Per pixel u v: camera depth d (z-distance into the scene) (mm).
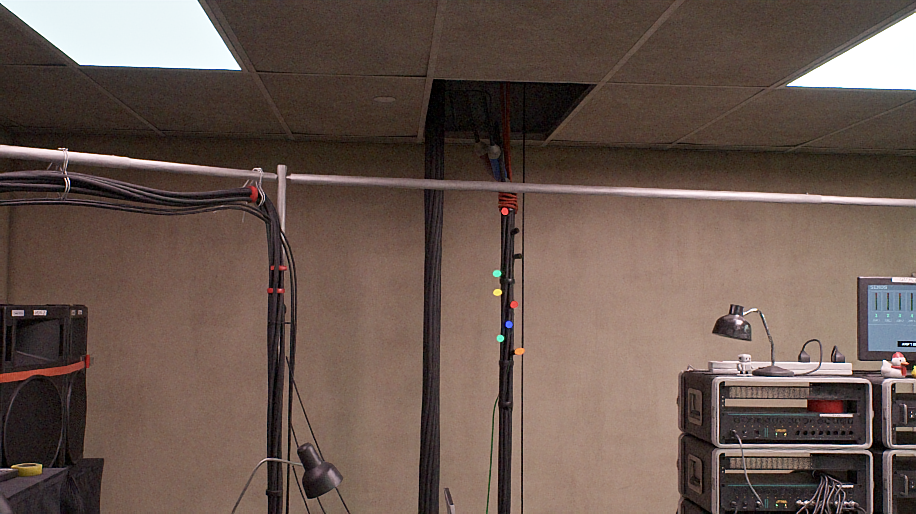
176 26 2845
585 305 4824
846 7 2576
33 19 2797
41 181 2961
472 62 3204
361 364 4739
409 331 4761
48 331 3541
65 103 3966
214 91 3696
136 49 3109
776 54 3051
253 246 4732
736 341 4864
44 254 4666
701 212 4884
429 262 4282
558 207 4838
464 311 4783
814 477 3340
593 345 4817
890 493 3261
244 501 4672
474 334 4781
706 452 3331
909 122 4099
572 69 3279
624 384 4818
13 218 4665
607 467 4793
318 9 2647
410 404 4745
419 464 4276
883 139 4507
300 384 4715
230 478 4673
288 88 3627
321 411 4716
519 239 4818
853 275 4919
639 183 4870
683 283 4861
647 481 4803
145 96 3807
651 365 4831
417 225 4788
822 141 4599
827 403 3310
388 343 4752
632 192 3647
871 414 3276
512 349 4306
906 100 3700
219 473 4671
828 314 4901
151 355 4676
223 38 2946
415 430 4741
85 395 3995
